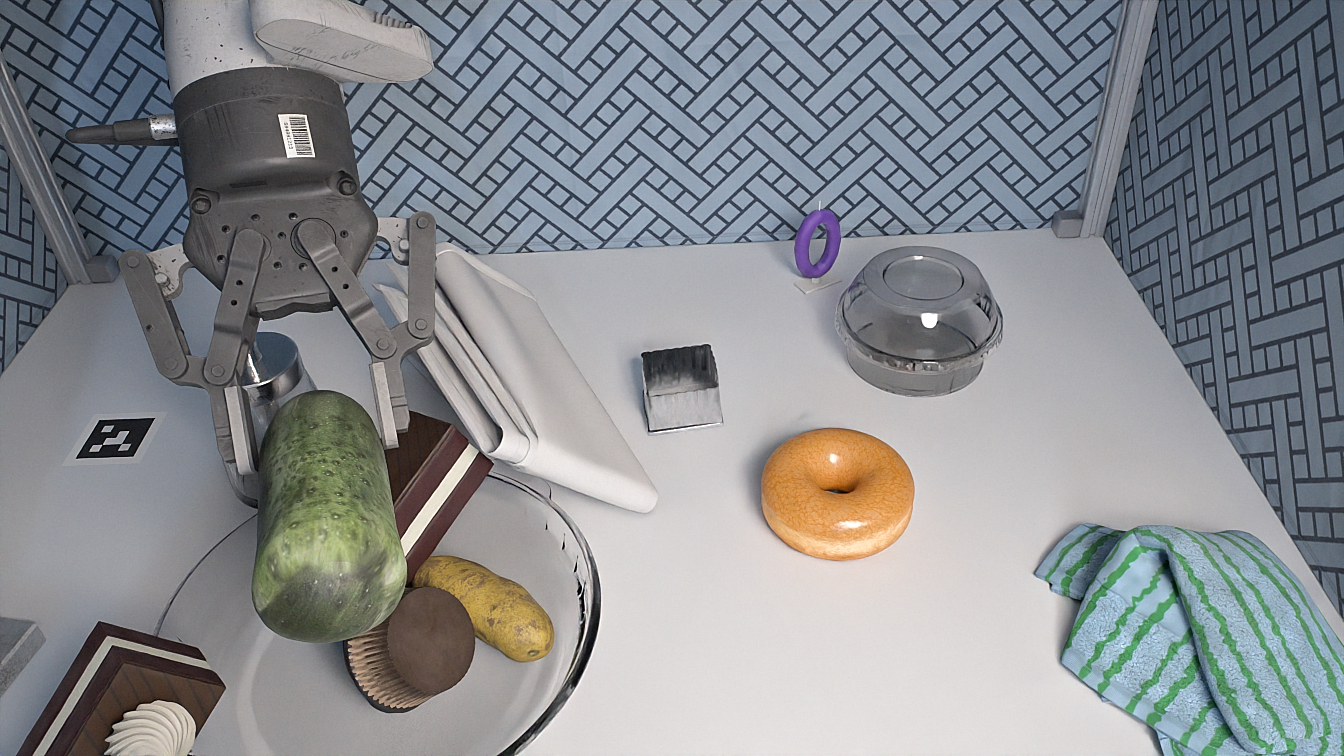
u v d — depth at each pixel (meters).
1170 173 0.785
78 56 0.824
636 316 0.856
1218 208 0.717
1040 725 0.555
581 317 0.858
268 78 0.465
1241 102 0.682
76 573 0.668
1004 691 0.572
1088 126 0.873
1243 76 0.678
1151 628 0.563
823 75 0.843
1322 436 0.610
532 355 0.720
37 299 0.885
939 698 0.570
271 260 0.479
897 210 0.919
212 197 0.477
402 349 0.490
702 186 0.902
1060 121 0.870
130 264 0.463
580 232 0.928
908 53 0.833
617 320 0.853
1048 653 0.589
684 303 0.867
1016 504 0.678
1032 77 0.846
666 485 0.705
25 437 0.773
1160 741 0.535
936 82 0.848
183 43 0.469
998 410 0.748
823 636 0.605
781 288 0.878
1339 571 0.600
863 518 0.623
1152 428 0.727
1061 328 0.819
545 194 0.904
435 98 0.850
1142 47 0.812
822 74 0.842
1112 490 0.684
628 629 0.615
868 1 0.807
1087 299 0.847
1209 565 0.556
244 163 0.458
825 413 0.754
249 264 0.469
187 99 0.468
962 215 0.923
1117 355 0.790
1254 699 0.511
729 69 0.839
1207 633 0.537
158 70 0.832
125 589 0.656
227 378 0.466
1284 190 0.638
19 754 0.486
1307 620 0.546
